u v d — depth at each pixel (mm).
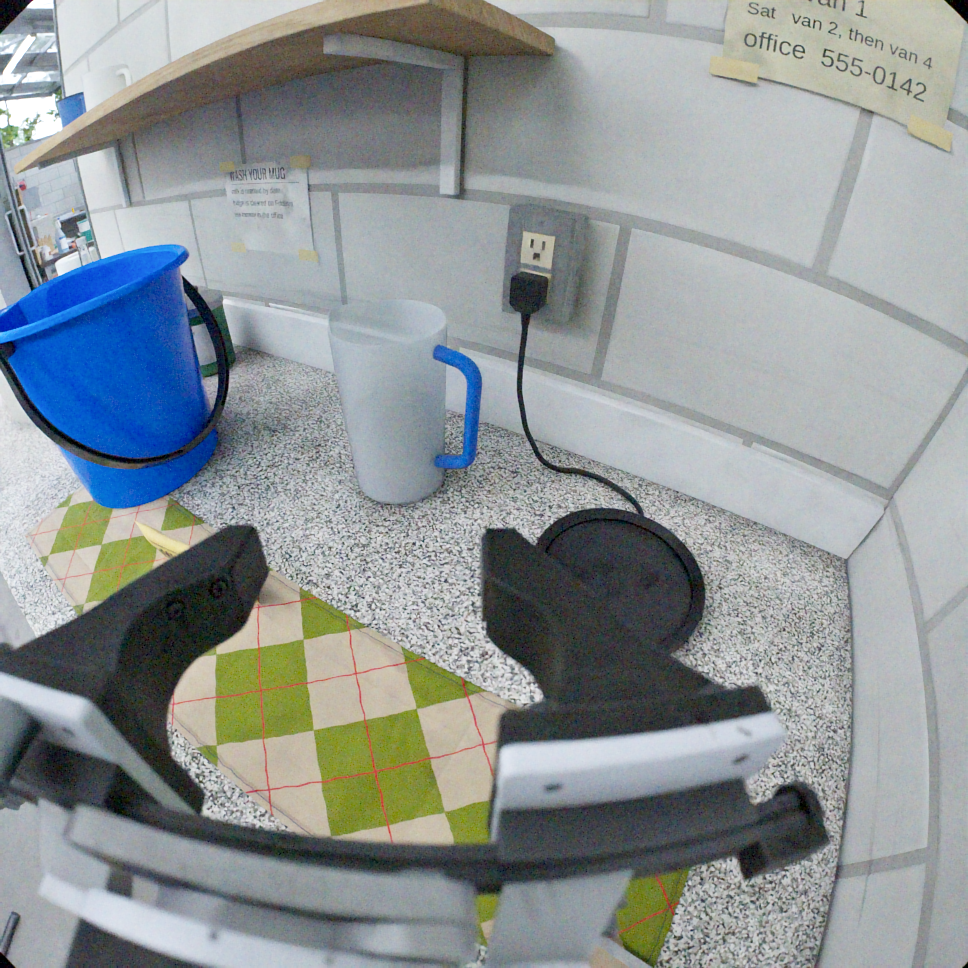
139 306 366
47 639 69
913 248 274
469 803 295
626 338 488
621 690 72
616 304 470
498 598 102
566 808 57
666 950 211
